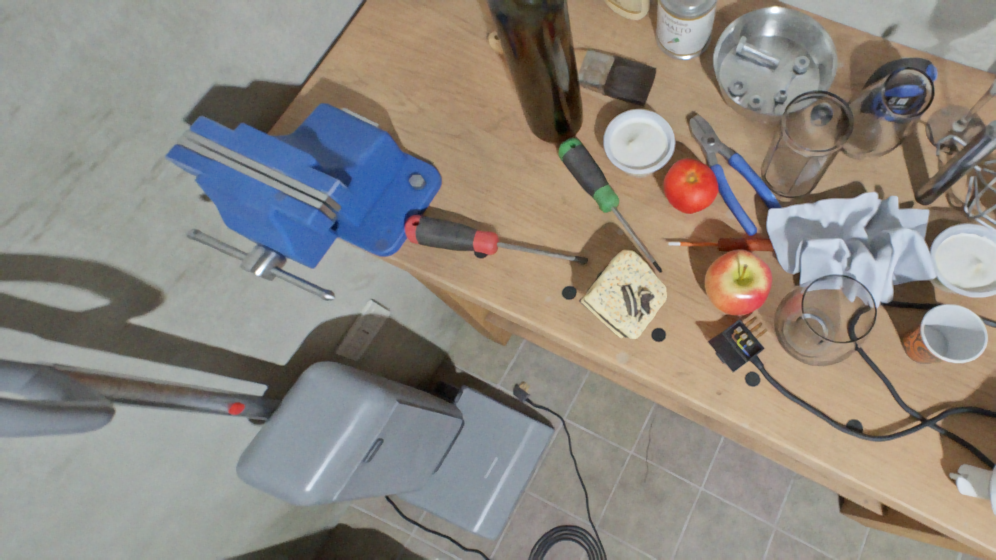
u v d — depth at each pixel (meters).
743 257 0.593
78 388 0.539
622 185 0.692
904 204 0.686
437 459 1.203
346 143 0.620
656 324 0.643
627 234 0.674
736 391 0.622
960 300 0.653
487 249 0.647
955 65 0.737
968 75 0.733
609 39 0.749
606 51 0.744
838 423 0.614
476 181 0.692
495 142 0.707
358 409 0.840
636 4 0.729
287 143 0.595
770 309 0.649
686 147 0.707
